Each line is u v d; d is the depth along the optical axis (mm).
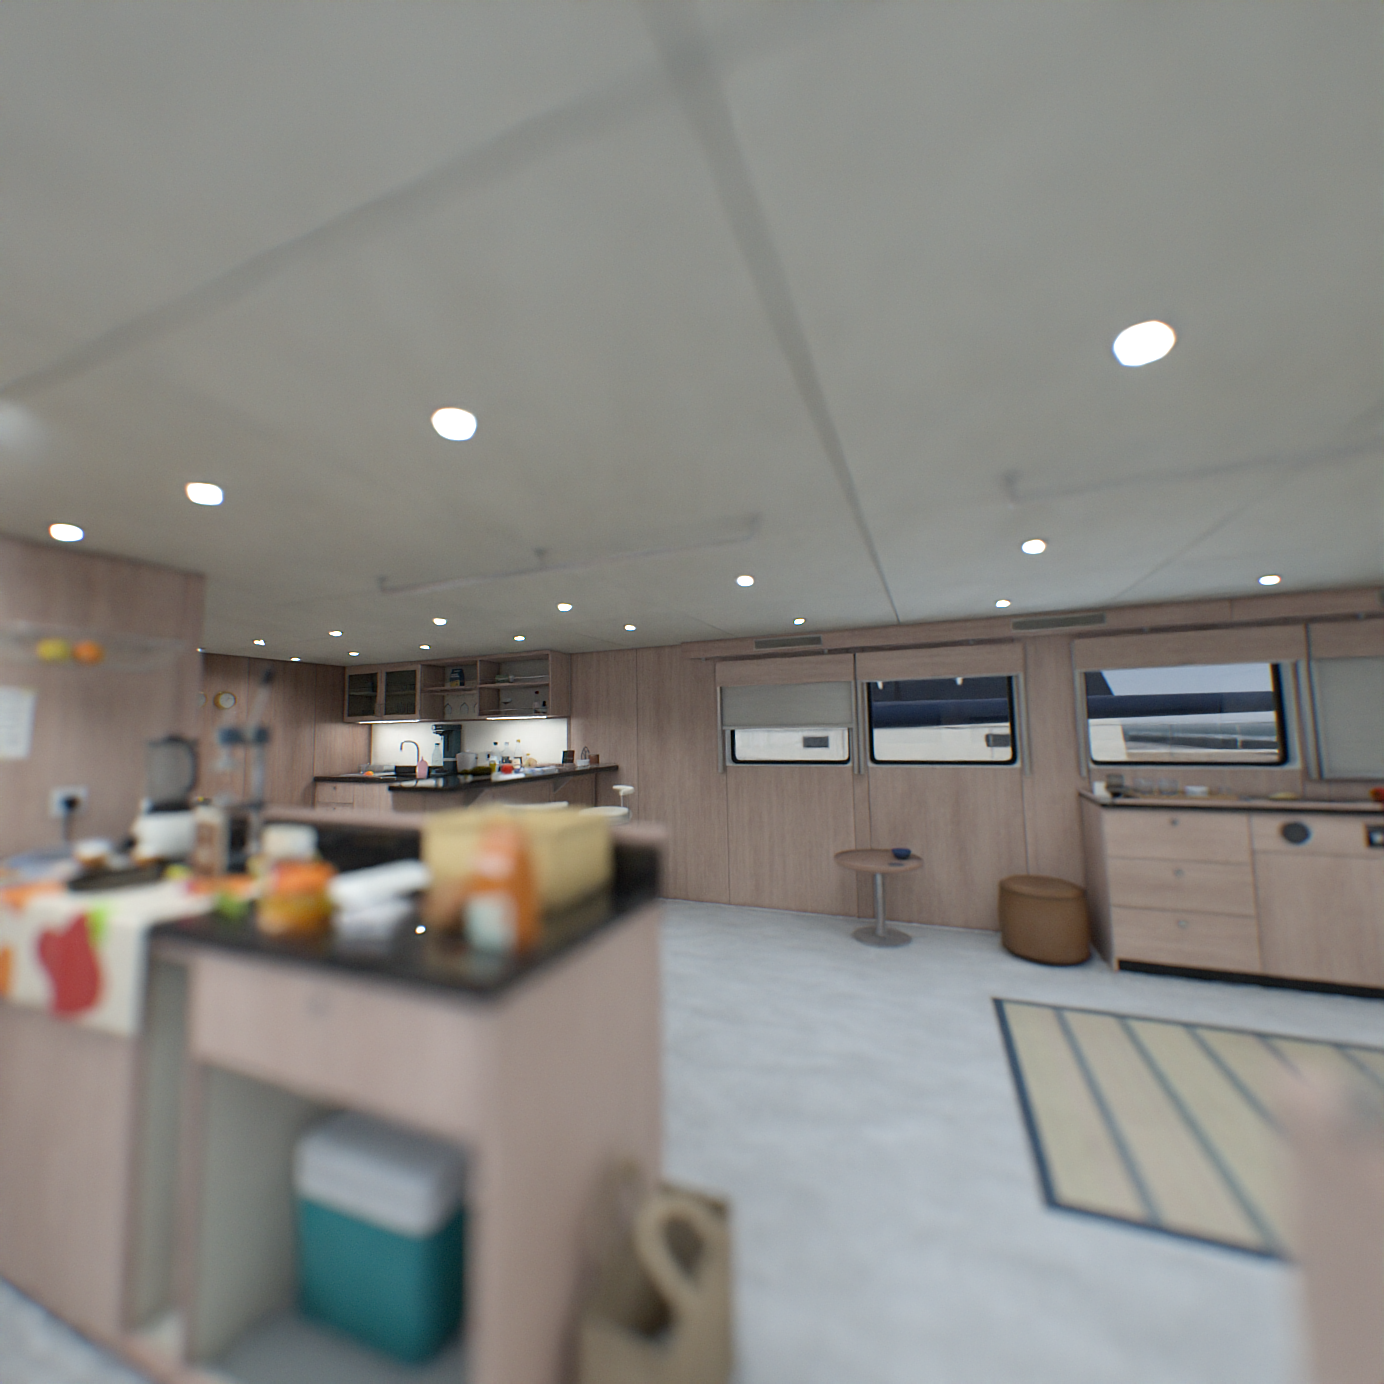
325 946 1042
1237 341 1024
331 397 1141
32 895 1410
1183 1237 1450
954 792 3741
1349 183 725
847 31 556
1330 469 1560
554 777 3894
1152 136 662
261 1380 1110
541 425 1260
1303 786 3106
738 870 4247
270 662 4920
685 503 1710
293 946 1045
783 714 4178
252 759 4754
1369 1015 2520
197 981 1162
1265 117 643
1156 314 952
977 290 892
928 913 3752
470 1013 901
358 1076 980
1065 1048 2300
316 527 1849
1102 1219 1507
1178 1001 2678
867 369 1084
